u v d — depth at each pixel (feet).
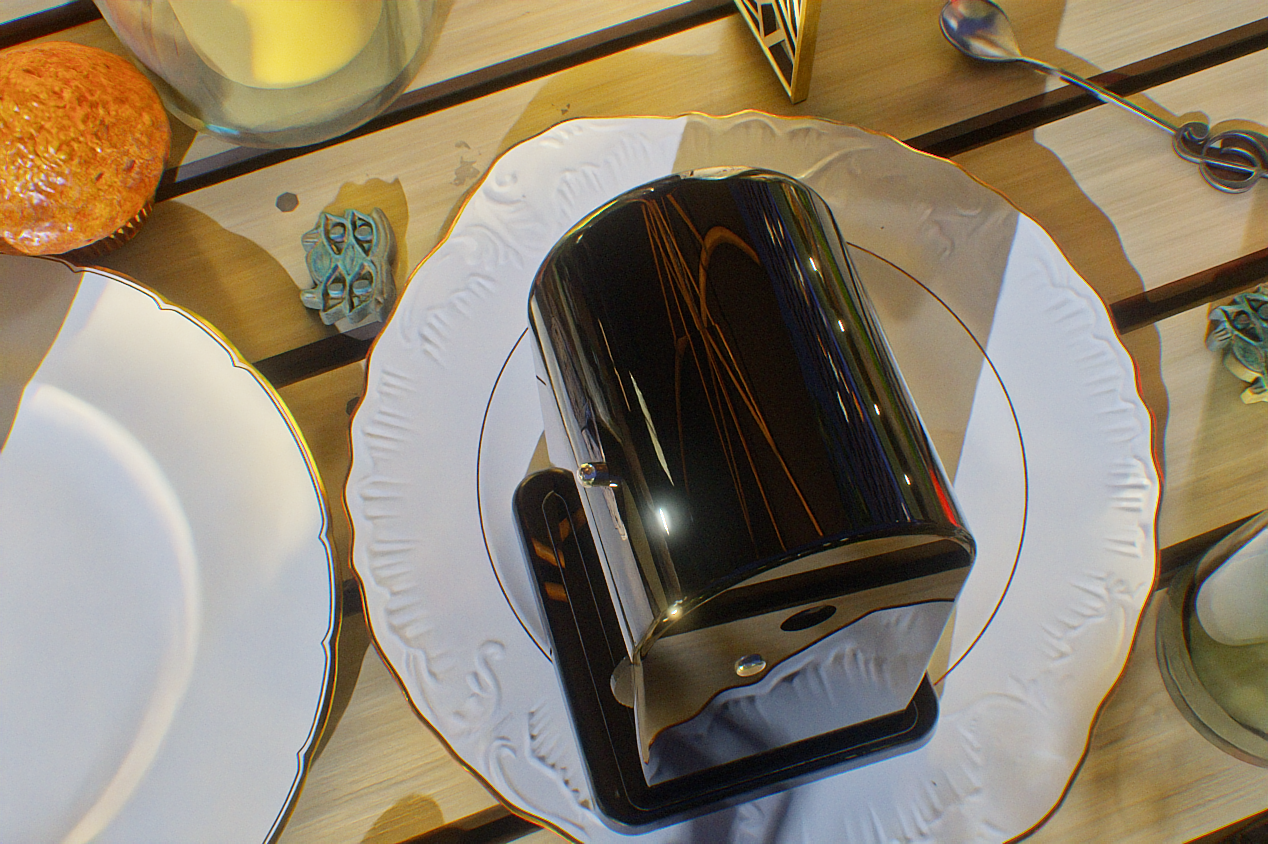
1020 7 1.876
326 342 1.728
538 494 1.585
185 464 1.621
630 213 1.120
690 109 1.829
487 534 1.601
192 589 1.574
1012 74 1.841
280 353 1.720
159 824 1.487
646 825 1.437
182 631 1.565
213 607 1.564
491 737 1.504
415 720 1.568
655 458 1.051
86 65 1.656
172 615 1.578
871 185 1.729
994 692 1.524
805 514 0.999
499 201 1.716
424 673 1.526
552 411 1.203
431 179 1.799
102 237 1.650
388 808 1.537
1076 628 1.540
